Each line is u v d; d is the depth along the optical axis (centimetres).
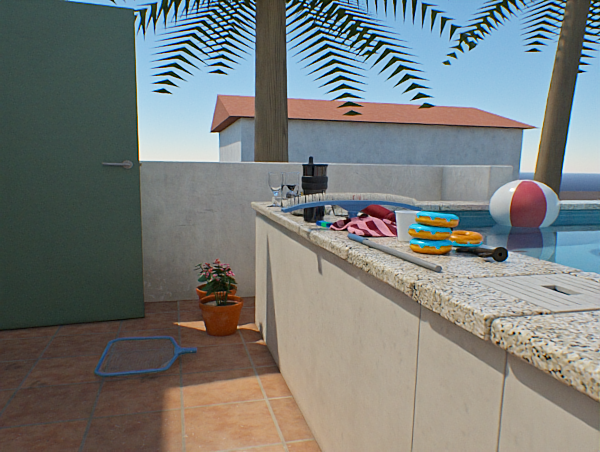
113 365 211.5
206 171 305.3
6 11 230.8
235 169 309.6
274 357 218.7
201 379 199.0
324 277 142.7
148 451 148.7
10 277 249.3
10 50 233.8
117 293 269.1
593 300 73.4
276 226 208.0
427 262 93.6
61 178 250.3
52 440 153.8
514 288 80.0
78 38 242.9
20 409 172.8
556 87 658.7
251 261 322.1
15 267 249.4
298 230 161.7
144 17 462.9
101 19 245.1
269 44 450.8
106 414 170.2
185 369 208.5
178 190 302.9
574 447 53.9
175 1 462.1
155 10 461.5
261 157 461.5
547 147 671.9
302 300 168.1
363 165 330.9
